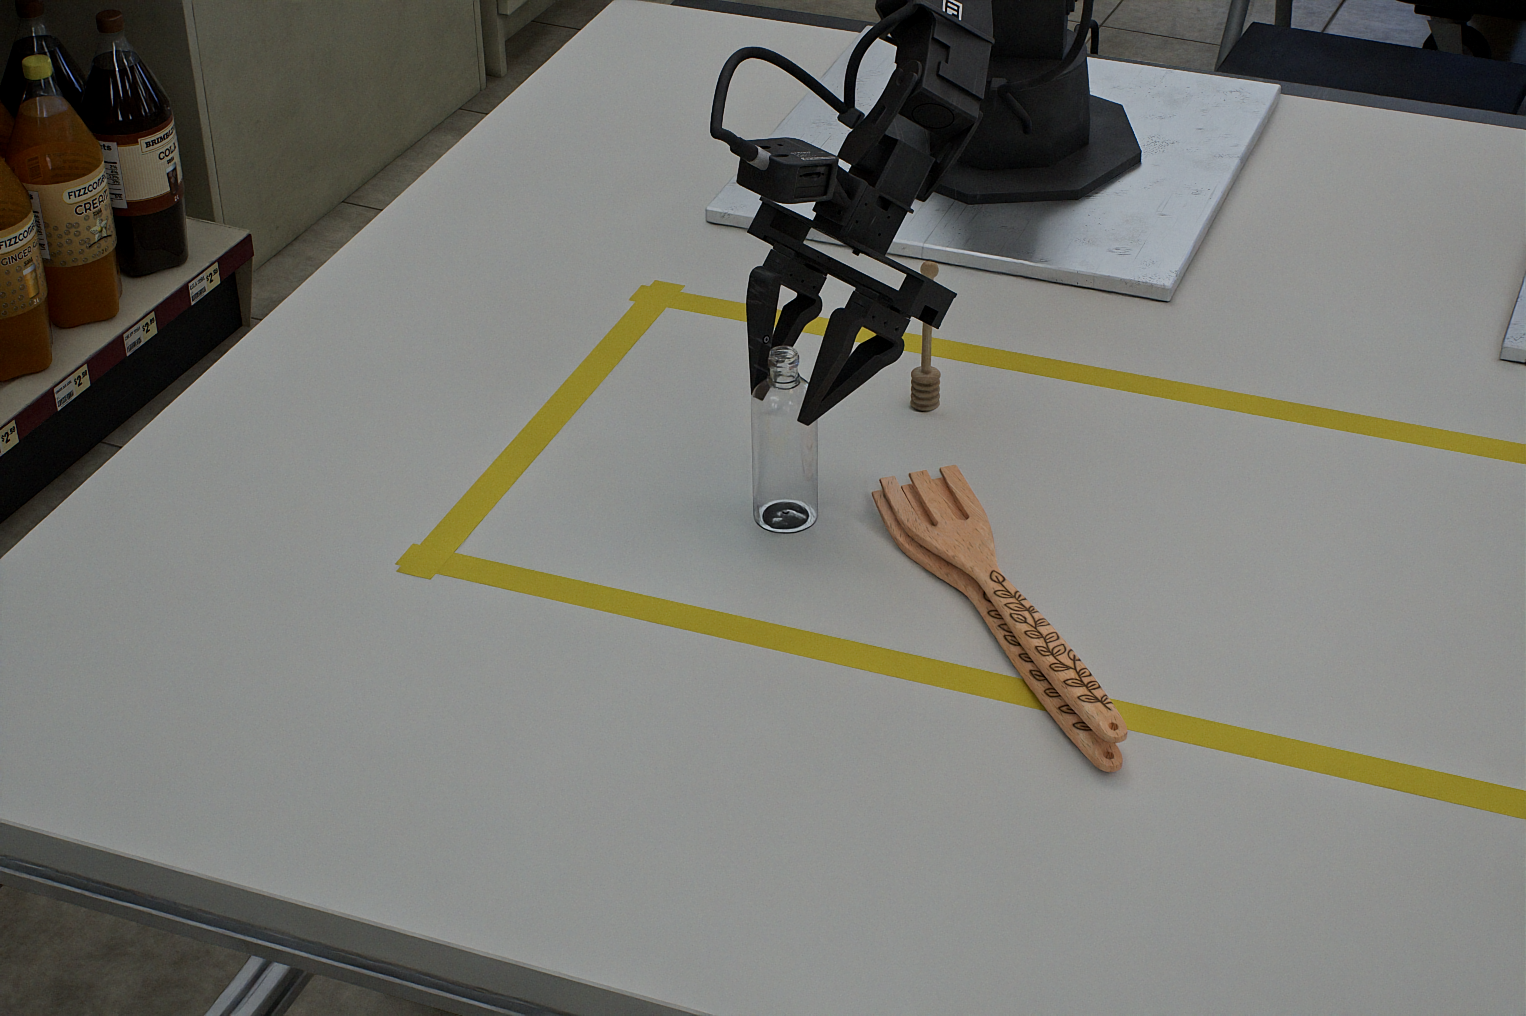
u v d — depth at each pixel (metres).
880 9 1.650
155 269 3.162
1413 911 1.384
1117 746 1.482
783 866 1.422
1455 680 1.546
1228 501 1.706
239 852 1.439
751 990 1.344
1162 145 2.103
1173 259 1.947
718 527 1.691
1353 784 1.470
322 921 1.406
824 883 1.410
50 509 3.003
